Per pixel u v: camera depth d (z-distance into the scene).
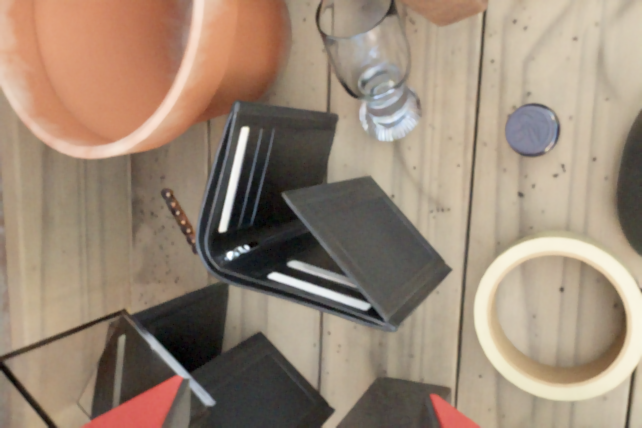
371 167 0.365
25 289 0.377
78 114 0.323
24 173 0.368
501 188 0.333
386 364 0.379
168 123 0.269
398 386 0.358
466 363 0.355
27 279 0.377
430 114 0.344
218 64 0.270
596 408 0.326
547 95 0.315
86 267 0.423
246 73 0.321
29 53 0.321
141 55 0.379
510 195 0.331
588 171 0.312
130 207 0.459
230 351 0.379
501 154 0.330
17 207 0.368
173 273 0.448
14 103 0.301
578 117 0.310
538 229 0.327
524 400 0.343
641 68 0.295
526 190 0.327
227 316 0.431
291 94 0.383
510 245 0.329
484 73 0.328
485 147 0.333
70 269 0.409
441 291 0.356
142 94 0.363
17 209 0.368
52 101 0.320
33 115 0.302
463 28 0.330
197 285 0.439
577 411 0.331
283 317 0.410
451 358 0.359
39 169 0.378
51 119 0.308
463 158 0.339
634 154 0.280
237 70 0.307
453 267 0.351
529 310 0.335
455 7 0.221
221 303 0.419
